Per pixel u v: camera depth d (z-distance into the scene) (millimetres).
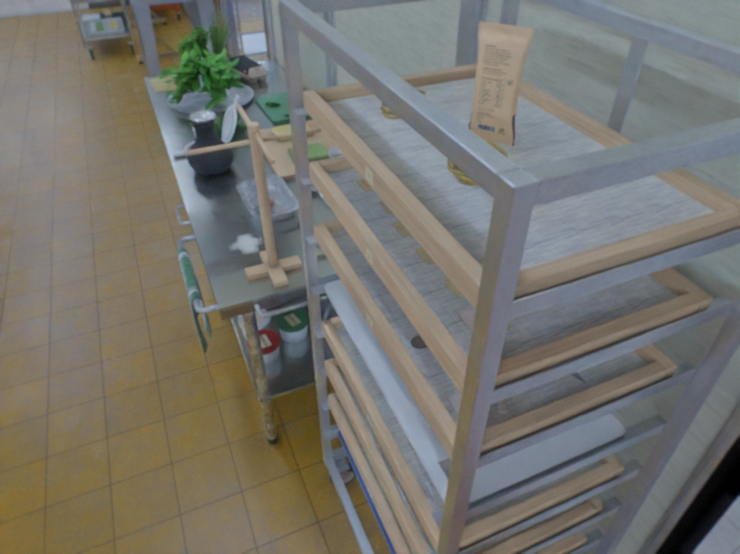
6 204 3234
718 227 673
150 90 2691
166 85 2738
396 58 1800
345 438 1459
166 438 1998
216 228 1769
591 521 1139
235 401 2126
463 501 759
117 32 5159
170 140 2264
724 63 718
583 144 873
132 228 3039
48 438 1999
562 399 821
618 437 965
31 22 6221
